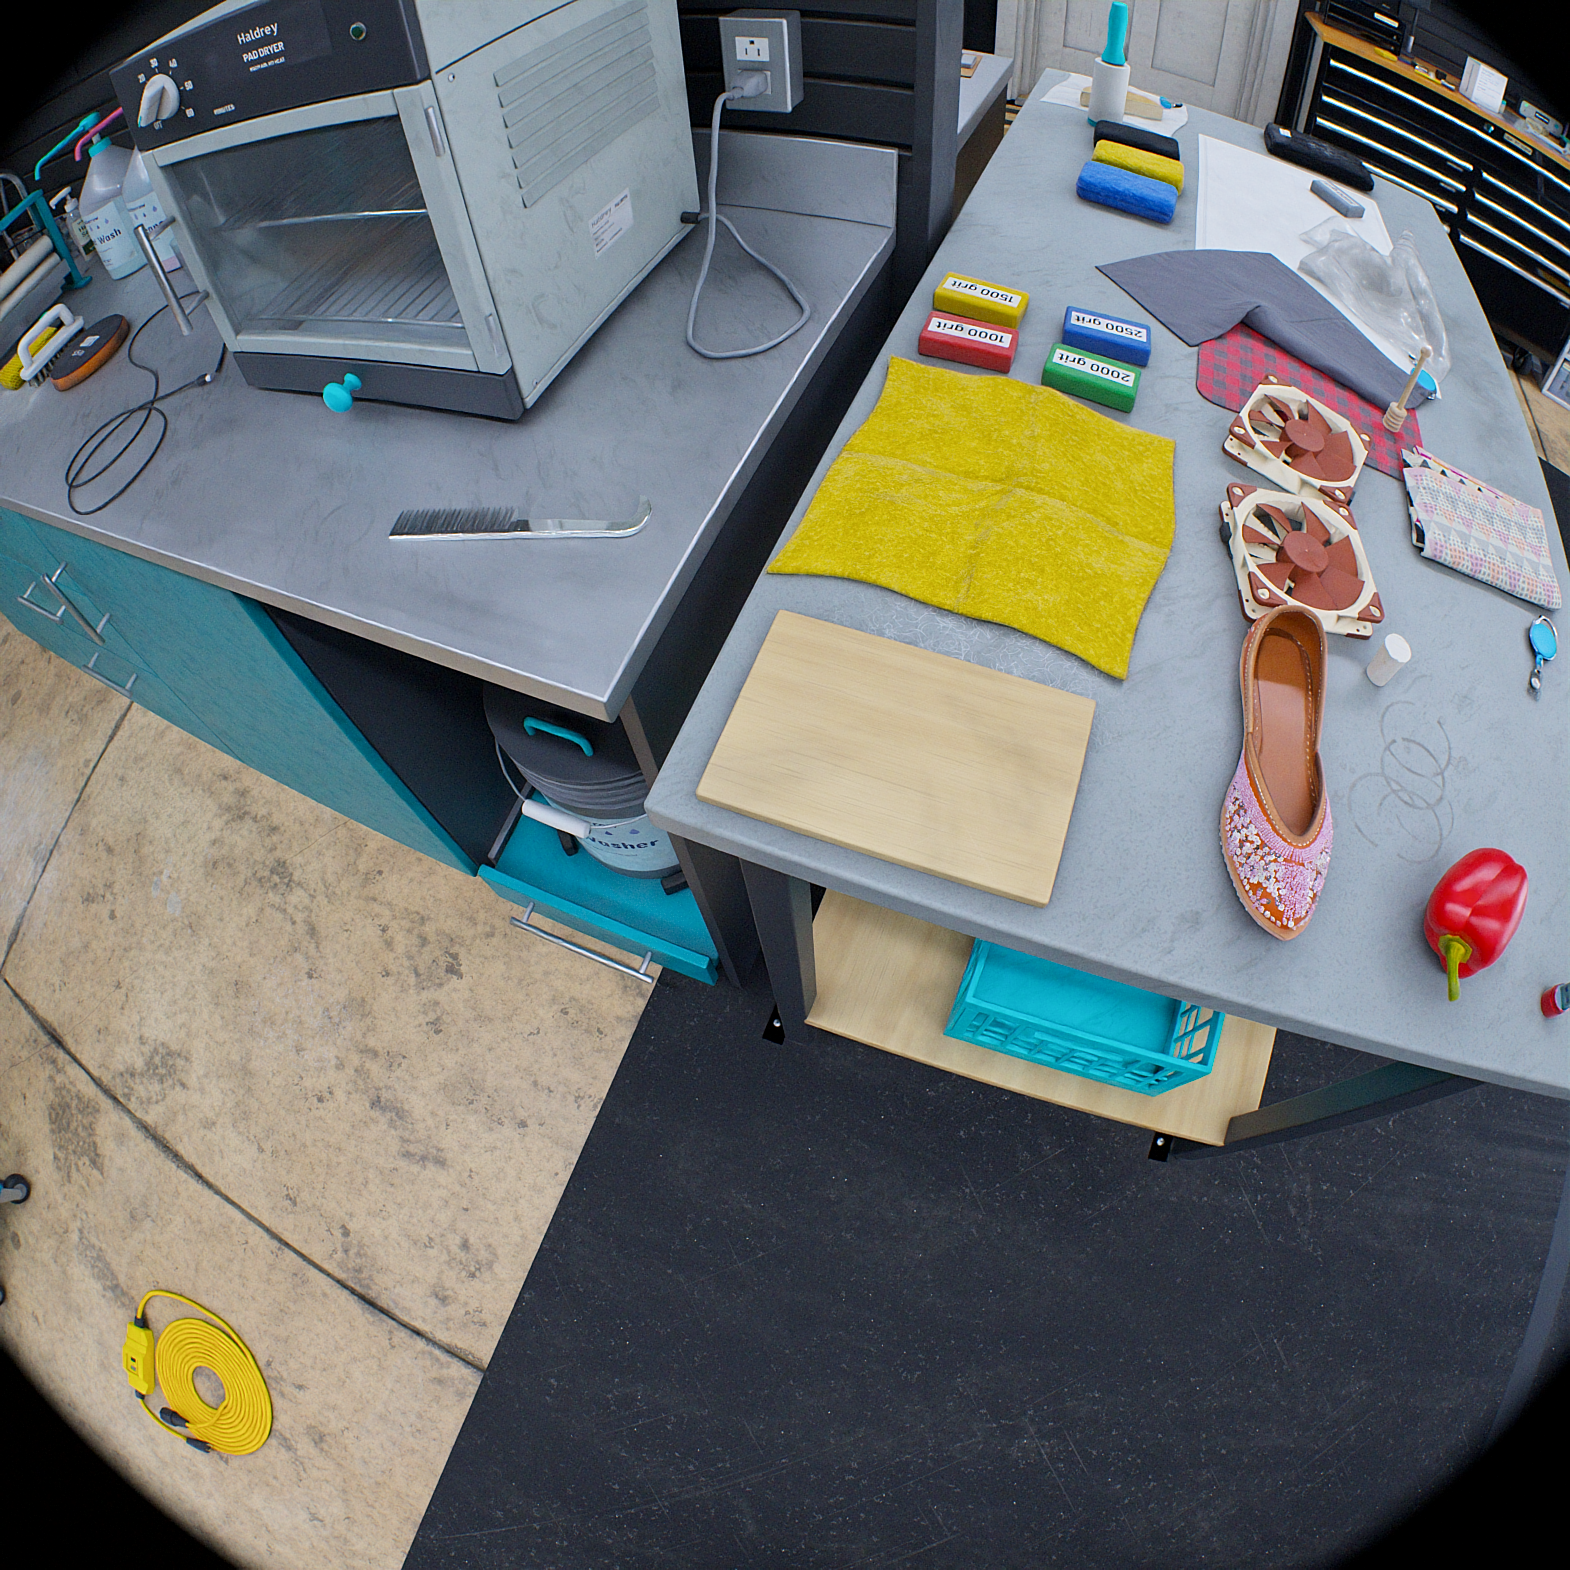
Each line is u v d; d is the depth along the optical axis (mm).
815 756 564
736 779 558
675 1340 1112
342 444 726
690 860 901
